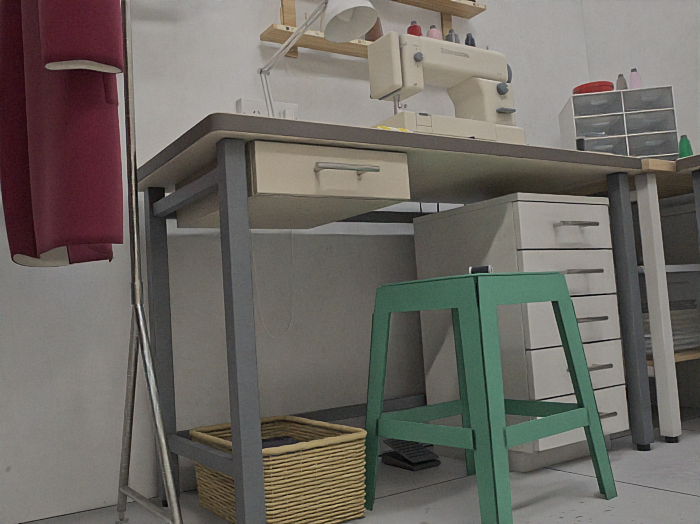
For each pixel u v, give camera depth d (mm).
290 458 1269
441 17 2289
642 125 2376
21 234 1277
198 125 1215
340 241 1986
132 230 1310
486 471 1181
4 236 1512
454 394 1819
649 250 1862
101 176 1076
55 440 1524
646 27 2476
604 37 2628
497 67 1765
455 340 1612
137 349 1330
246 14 1899
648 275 1865
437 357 1875
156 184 1561
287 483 1265
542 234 1658
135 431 1620
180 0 1797
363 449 1360
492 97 1733
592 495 1394
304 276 1910
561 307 1385
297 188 1260
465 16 2322
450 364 1831
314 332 1909
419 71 1624
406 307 1377
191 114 1781
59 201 1077
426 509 1383
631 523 1204
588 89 2283
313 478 1293
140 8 1736
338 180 1311
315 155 1289
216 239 1782
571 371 1427
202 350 1730
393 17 2183
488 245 1706
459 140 1458
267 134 1214
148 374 1237
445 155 1468
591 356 1708
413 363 2081
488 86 1729
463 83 1755
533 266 1630
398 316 2069
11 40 1322
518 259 1626
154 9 1756
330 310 1944
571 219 1722
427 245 1905
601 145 2188
